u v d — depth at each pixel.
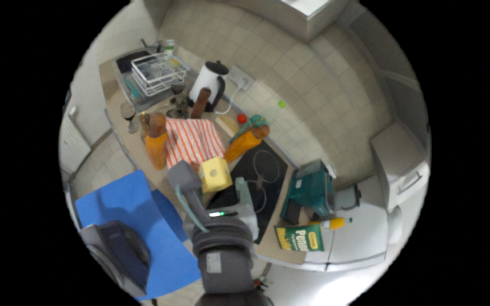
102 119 0.523
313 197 0.435
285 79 0.473
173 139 0.373
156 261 0.190
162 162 0.300
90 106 0.283
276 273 0.861
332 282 0.306
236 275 0.051
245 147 0.394
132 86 0.328
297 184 0.590
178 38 0.482
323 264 0.325
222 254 0.066
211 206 0.377
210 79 0.419
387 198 0.212
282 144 0.710
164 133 0.213
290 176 0.702
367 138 0.400
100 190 0.169
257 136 0.355
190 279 0.211
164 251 0.235
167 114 0.424
